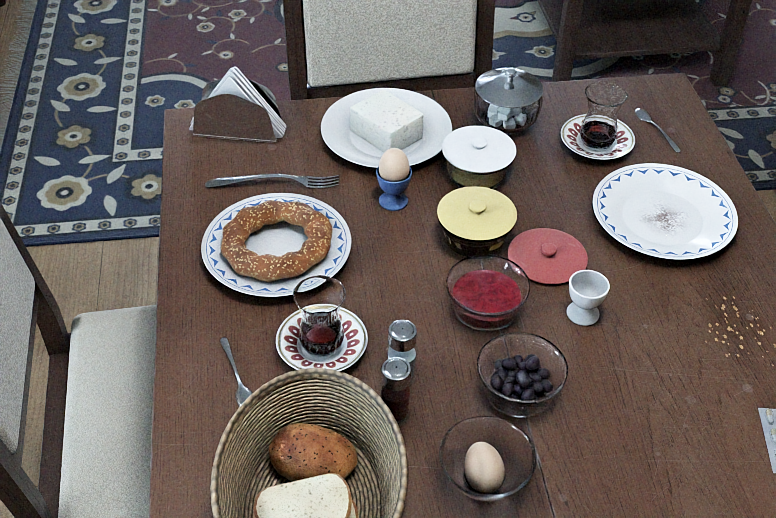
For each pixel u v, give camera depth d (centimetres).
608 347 123.5
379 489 108.1
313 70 186.8
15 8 324.2
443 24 185.7
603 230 138.8
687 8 303.3
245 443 107.7
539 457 111.9
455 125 155.6
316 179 146.0
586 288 126.6
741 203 143.1
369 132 149.8
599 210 139.0
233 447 105.5
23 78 295.3
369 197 143.3
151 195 258.0
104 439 146.6
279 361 121.5
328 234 132.5
